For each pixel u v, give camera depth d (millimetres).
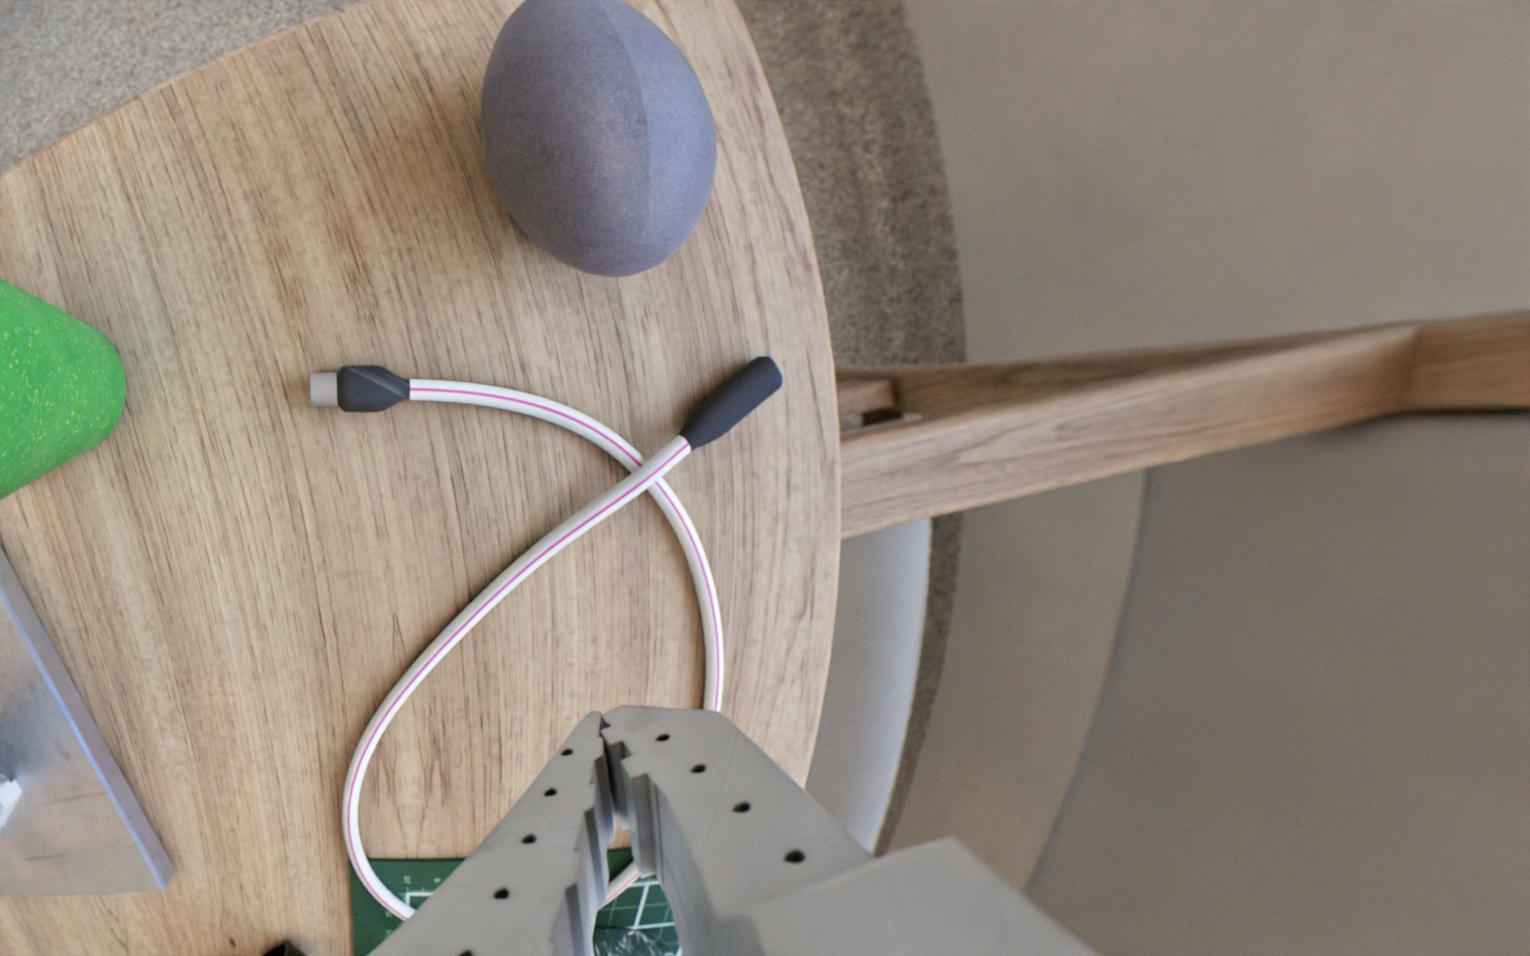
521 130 80
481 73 105
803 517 91
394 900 197
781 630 102
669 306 101
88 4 740
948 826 255
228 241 164
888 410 190
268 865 231
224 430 186
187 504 202
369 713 189
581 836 50
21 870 296
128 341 193
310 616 191
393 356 151
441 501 157
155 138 161
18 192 192
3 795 263
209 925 260
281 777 215
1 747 270
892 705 203
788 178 65
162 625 222
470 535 155
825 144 270
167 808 250
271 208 153
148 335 188
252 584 198
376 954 52
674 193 64
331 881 217
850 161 257
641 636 131
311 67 129
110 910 294
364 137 131
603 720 65
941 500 89
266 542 191
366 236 142
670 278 98
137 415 200
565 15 61
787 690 103
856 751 227
